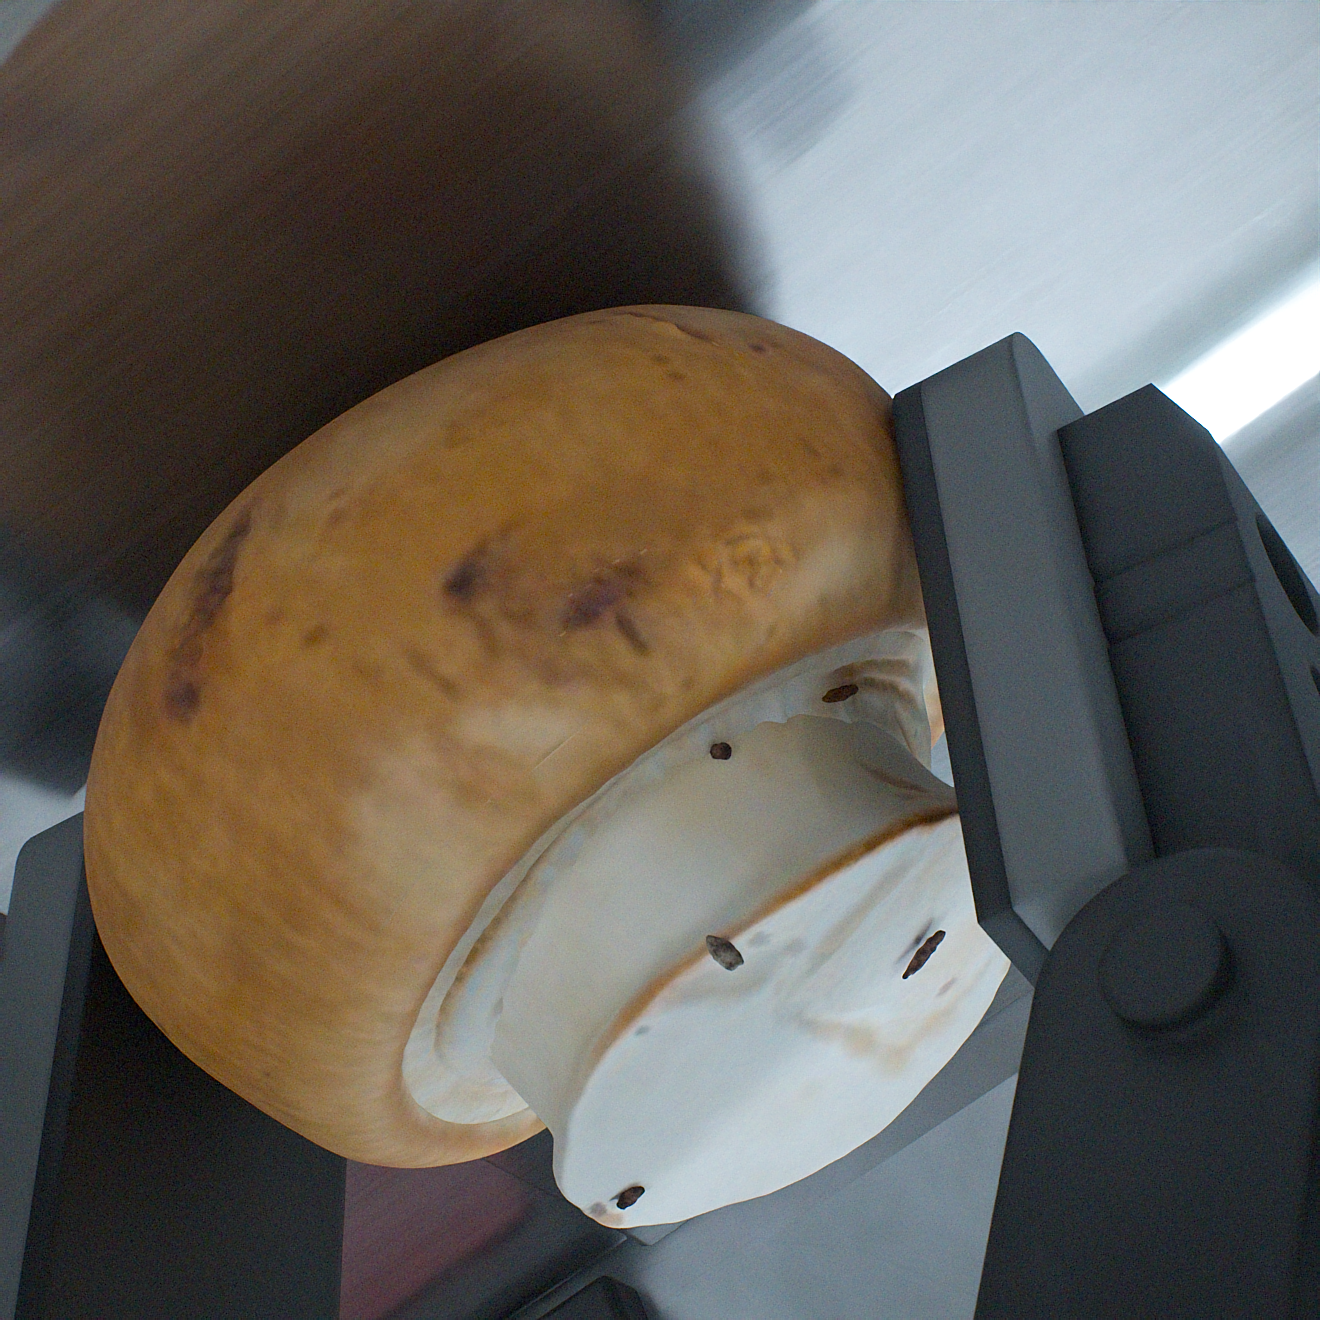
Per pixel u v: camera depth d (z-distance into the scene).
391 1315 0.222
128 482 0.150
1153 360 0.172
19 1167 0.141
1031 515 0.128
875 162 0.152
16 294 0.138
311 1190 0.157
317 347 0.147
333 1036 0.132
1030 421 0.133
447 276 0.147
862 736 0.138
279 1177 0.155
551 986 0.133
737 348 0.136
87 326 0.141
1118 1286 0.099
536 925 0.134
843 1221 0.223
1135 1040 0.106
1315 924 0.104
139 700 0.133
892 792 0.135
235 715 0.128
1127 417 0.135
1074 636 0.122
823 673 0.137
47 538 0.150
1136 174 0.160
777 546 0.129
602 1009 0.132
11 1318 0.134
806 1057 0.142
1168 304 0.169
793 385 0.136
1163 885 0.109
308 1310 0.152
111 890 0.136
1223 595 0.124
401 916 0.127
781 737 0.135
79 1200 0.139
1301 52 0.158
